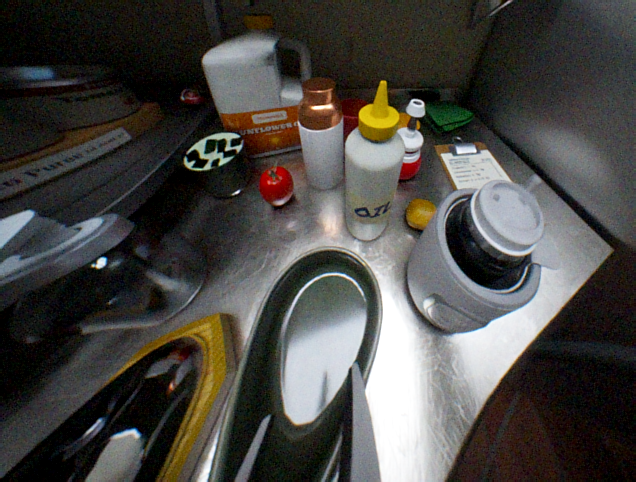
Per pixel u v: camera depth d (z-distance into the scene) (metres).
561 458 0.482
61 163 0.182
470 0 0.554
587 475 0.481
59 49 0.304
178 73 0.387
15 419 0.131
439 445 0.124
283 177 0.253
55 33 0.294
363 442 0.056
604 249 0.256
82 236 0.107
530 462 0.468
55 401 0.133
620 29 0.274
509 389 0.522
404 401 0.132
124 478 0.099
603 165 0.298
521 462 0.465
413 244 0.255
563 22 0.376
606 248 0.258
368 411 0.061
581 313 0.310
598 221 0.295
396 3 0.491
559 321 0.343
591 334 0.300
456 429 0.129
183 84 0.392
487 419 0.485
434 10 0.534
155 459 0.103
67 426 0.108
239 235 0.218
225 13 0.371
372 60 0.549
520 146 0.490
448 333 0.165
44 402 0.133
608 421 0.302
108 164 0.198
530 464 0.467
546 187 0.379
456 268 0.124
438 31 0.572
